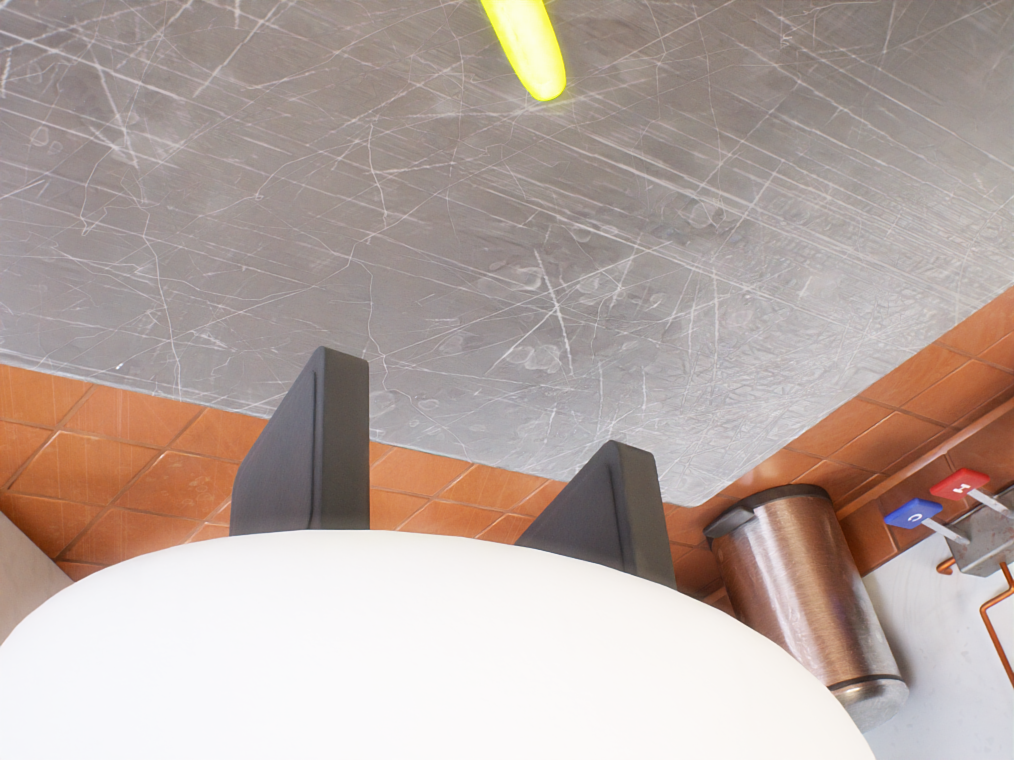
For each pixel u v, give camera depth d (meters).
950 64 0.338
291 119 0.300
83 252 0.317
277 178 0.313
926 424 2.625
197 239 0.323
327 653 0.089
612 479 0.132
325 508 0.111
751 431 0.463
